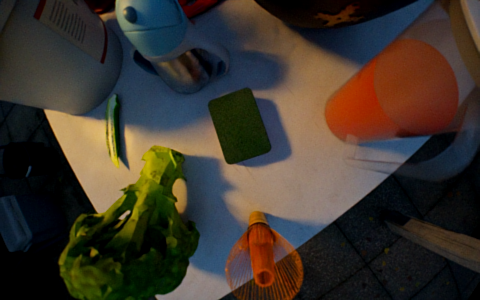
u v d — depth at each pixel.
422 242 0.598
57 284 1.072
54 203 1.071
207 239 0.221
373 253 0.857
